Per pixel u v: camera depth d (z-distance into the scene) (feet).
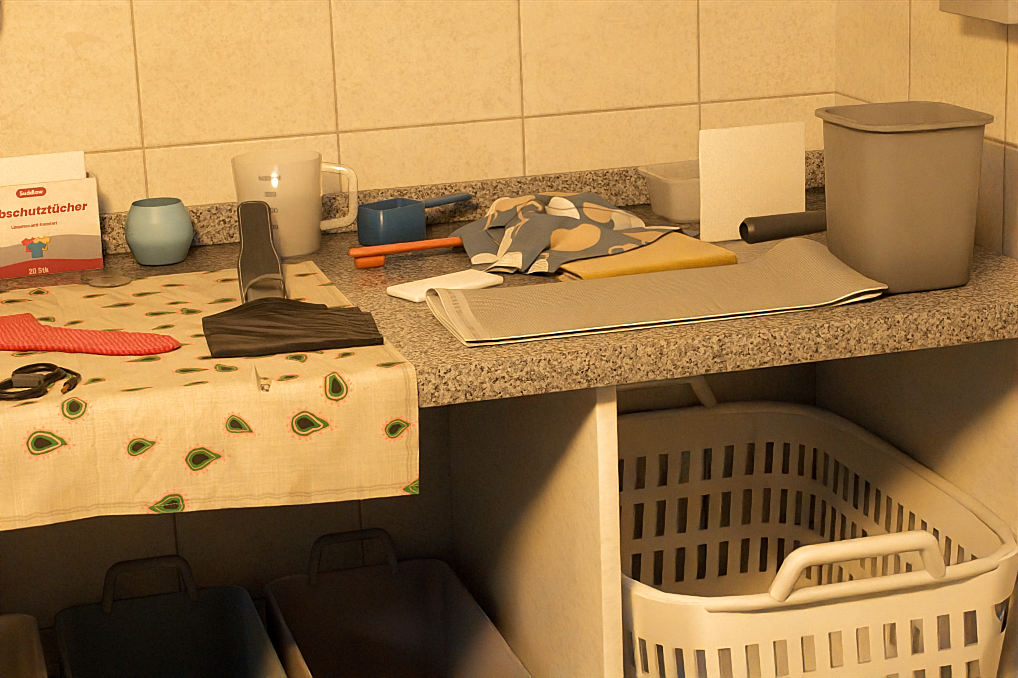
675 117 7.458
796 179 6.795
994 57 6.454
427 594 7.300
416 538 7.566
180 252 6.717
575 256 6.340
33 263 6.643
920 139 5.862
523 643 6.747
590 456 5.804
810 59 7.550
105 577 6.970
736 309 5.823
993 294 5.966
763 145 6.732
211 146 7.020
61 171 6.630
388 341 5.694
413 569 7.266
